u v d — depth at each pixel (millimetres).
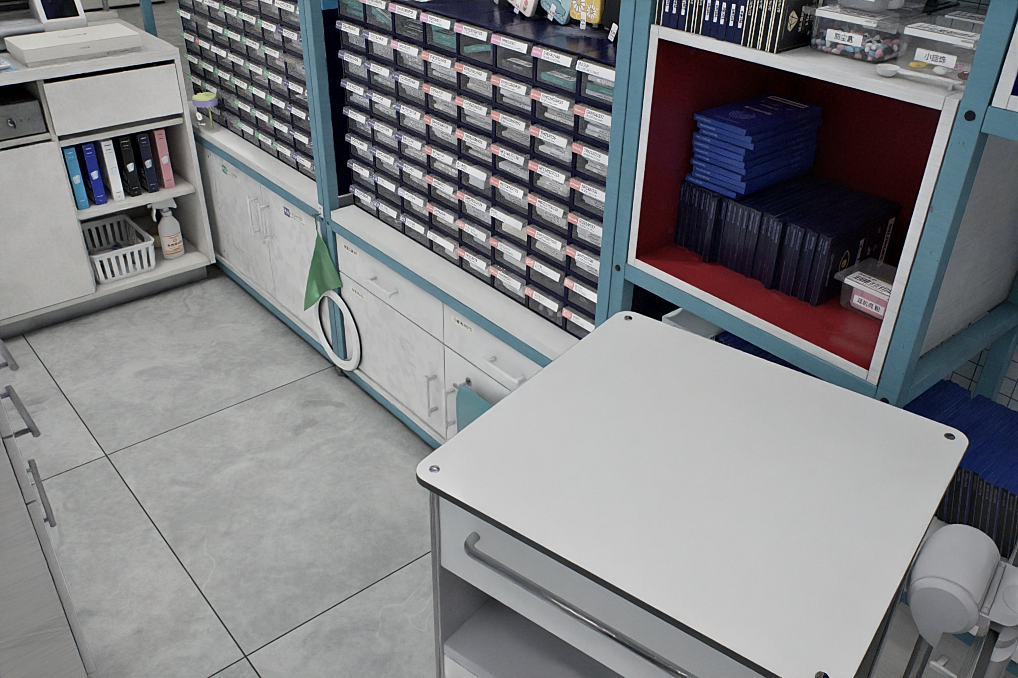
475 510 863
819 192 1435
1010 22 922
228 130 2822
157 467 2229
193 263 2992
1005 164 1165
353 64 2117
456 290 1946
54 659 1510
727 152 1388
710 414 1001
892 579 794
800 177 1490
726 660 765
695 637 745
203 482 2184
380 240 2152
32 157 2517
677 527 845
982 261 1265
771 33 1148
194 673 1713
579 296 1780
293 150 2551
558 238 1755
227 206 2887
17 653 1458
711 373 1073
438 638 1043
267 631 1802
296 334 2785
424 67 1880
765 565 805
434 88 1858
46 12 2601
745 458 936
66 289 2737
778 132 1395
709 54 1380
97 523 2056
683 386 1048
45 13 2599
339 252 2351
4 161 2474
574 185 1615
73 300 2771
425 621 1831
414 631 1809
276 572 1938
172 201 2949
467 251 2019
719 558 812
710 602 767
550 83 1612
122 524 2055
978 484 1274
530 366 1831
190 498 2134
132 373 2584
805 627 746
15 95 2503
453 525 936
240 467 2235
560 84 1584
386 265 2155
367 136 2169
